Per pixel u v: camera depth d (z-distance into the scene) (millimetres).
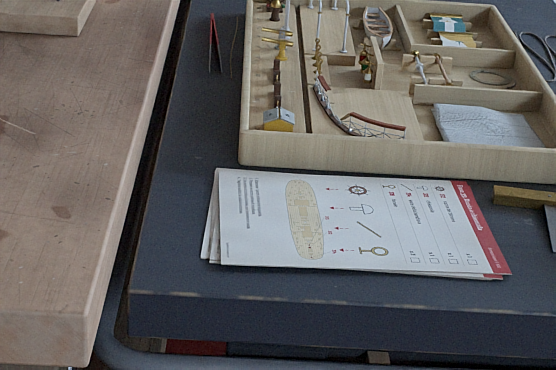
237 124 645
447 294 485
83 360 424
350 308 474
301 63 741
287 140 584
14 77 634
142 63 672
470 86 725
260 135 582
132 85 637
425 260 506
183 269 487
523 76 734
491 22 838
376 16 828
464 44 775
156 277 479
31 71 645
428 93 683
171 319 476
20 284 430
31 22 704
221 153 605
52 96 612
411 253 511
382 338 482
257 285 480
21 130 566
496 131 646
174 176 574
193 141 617
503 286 495
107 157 544
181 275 482
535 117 682
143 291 469
